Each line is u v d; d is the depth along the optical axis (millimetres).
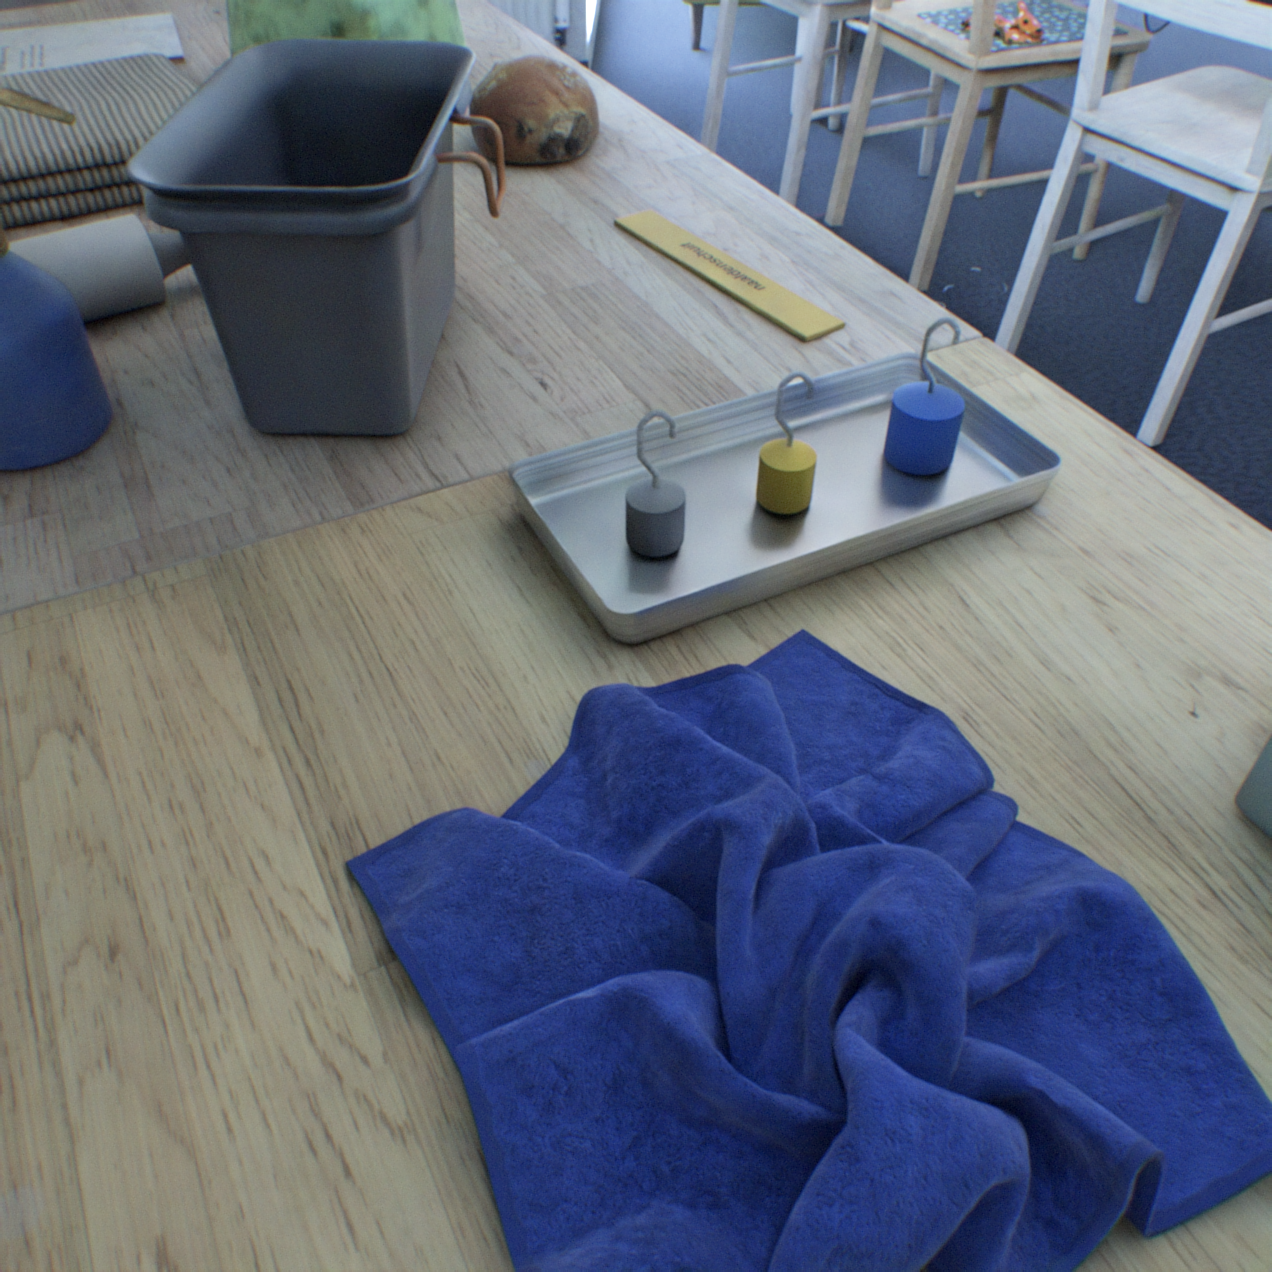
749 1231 306
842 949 319
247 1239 308
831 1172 273
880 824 390
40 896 388
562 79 853
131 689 459
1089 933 363
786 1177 317
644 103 3167
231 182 569
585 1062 325
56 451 569
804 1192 274
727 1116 321
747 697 435
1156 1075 339
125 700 455
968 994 338
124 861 398
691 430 570
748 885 343
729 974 334
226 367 643
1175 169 1768
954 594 504
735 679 441
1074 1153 306
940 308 698
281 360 555
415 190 505
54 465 573
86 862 398
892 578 511
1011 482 523
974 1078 316
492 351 657
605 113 944
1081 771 430
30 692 458
